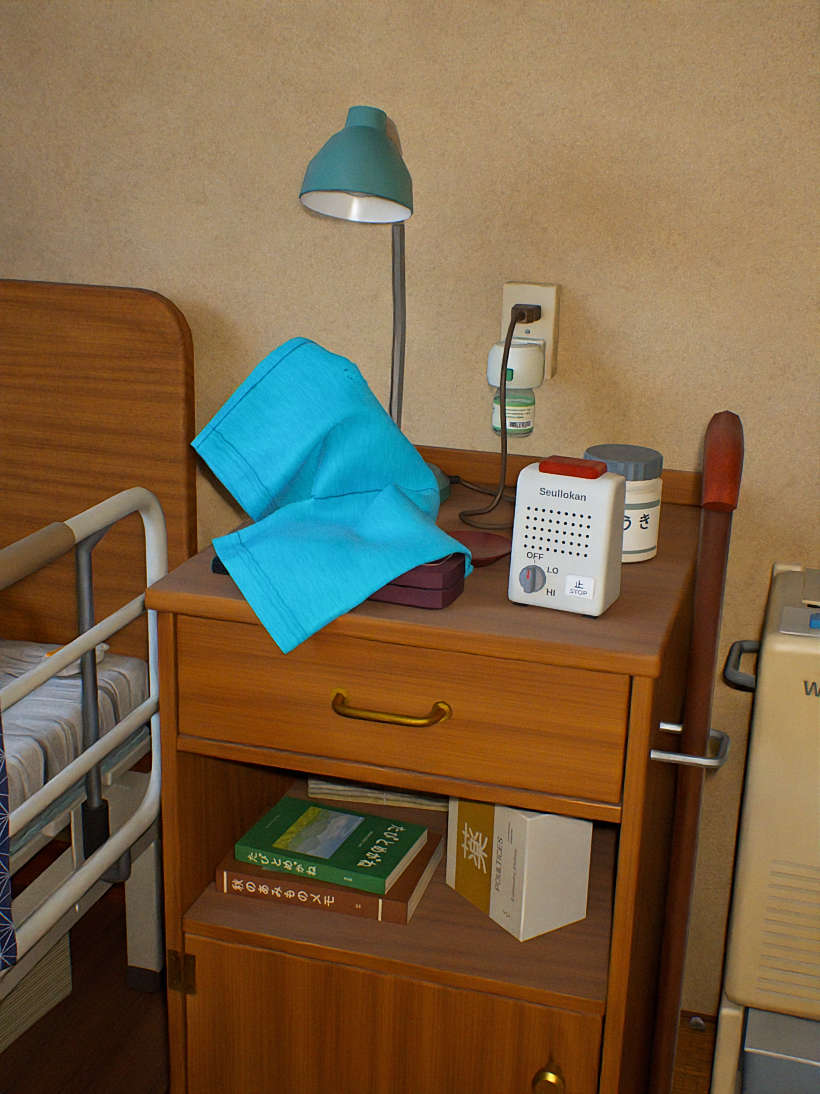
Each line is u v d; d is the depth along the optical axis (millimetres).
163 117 1527
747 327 1414
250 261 1546
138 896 1625
